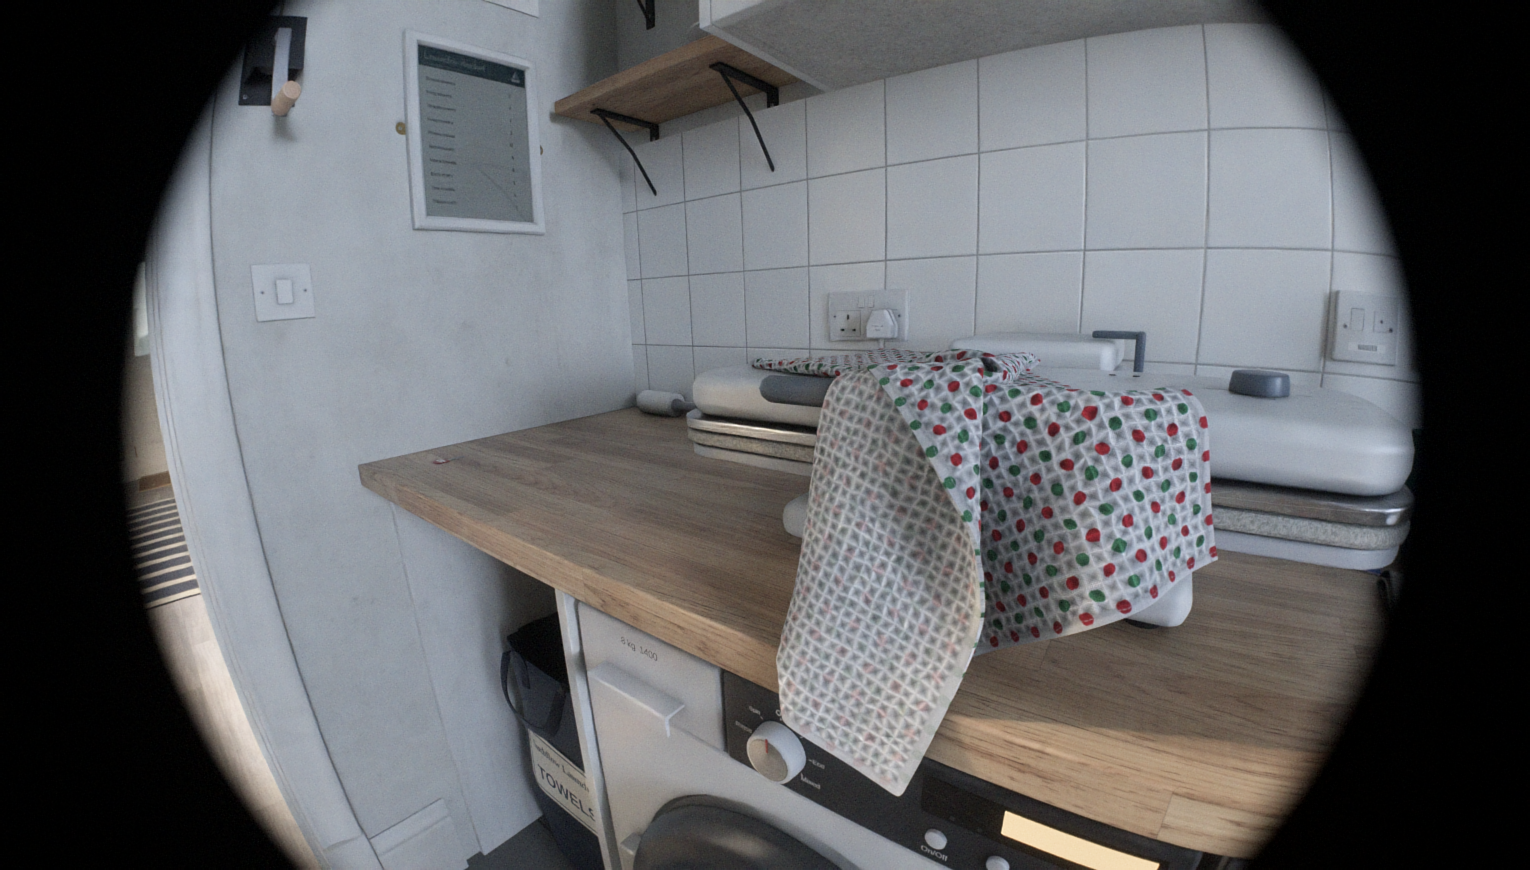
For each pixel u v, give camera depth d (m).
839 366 0.482
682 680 0.529
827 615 0.354
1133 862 0.301
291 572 0.810
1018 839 0.347
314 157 0.772
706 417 0.577
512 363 1.096
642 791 0.629
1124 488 0.278
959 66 0.789
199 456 0.687
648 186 1.203
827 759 0.437
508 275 1.068
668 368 1.272
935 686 0.318
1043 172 0.755
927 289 0.888
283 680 0.786
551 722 0.840
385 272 0.887
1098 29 0.655
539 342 1.139
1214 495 0.320
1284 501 0.297
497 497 0.711
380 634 0.932
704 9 0.667
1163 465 0.280
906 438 0.334
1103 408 0.284
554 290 1.153
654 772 0.603
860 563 0.348
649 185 1.180
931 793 0.383
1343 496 0.288
